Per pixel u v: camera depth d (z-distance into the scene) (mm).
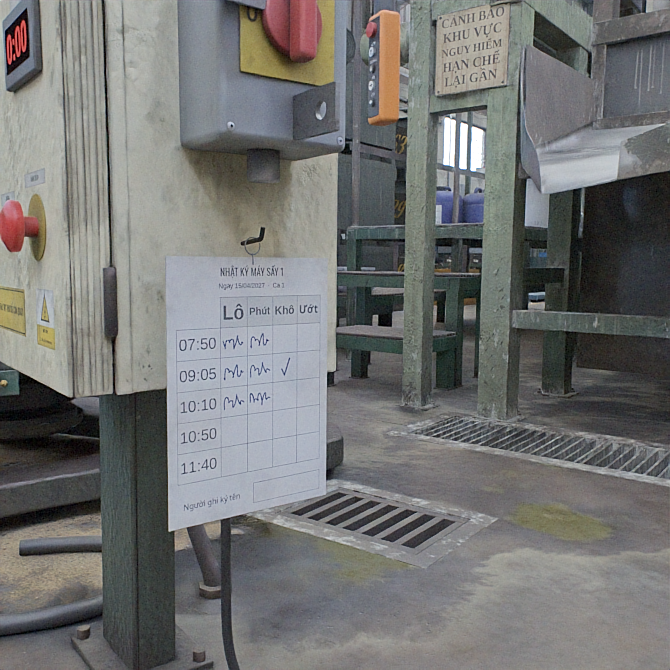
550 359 2472
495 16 1971
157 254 543
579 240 2503
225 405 566
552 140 2123
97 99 504
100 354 524
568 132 2201
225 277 556
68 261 504
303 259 598
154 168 535
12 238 533
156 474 779
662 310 2339
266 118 507
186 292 538
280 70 508
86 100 500
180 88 532
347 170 4439
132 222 529
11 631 878
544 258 12529
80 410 1547
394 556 1117
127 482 770
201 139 512
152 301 543
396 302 3680
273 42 498
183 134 533
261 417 587
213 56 488
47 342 549
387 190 4826
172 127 541
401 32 2151
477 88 2017
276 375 592
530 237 3077
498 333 2040
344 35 541
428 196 2172
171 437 541
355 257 3224
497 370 2051
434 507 1340
